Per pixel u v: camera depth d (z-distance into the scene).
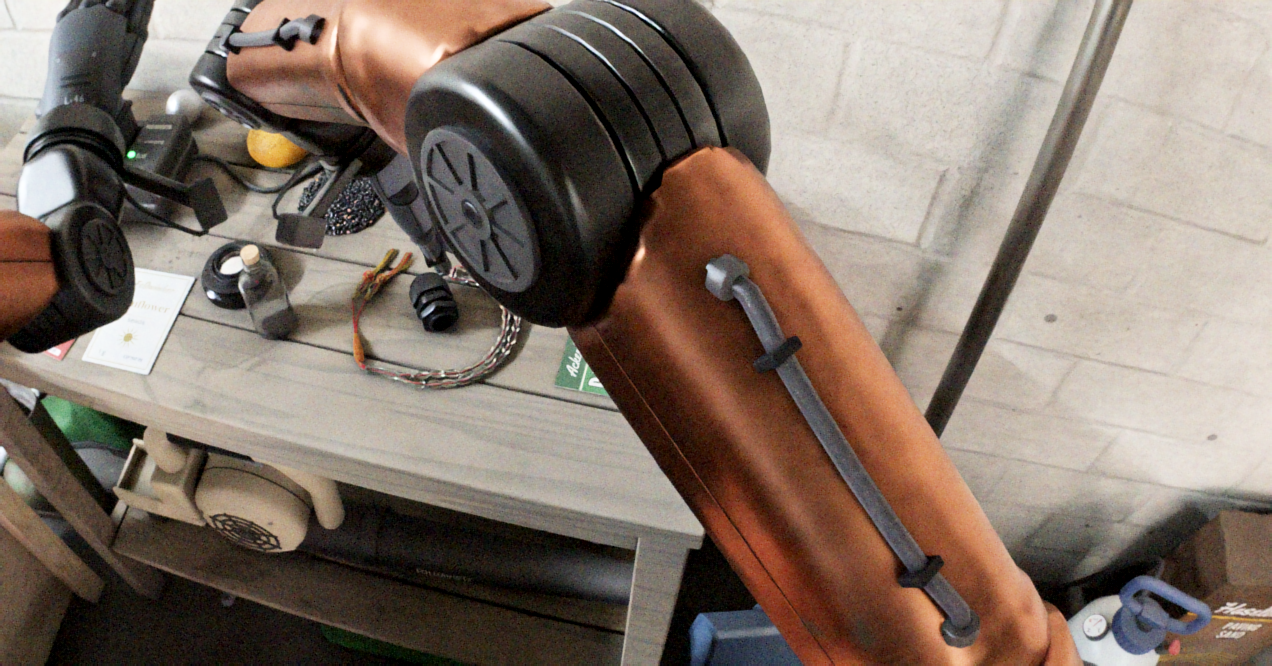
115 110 0.496
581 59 0.274
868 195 0.963
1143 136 0.823
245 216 0.903
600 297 0.290
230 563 1.270
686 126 0.285
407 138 0.309
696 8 0.296
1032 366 1.123
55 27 0.479
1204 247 0.910
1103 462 1.256
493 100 0.261
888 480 0.287
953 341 1.116
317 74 0.368
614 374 0.312
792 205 0.996
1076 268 0.979
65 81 0.472
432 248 0.655
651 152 0.277
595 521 0.754
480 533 1.247
